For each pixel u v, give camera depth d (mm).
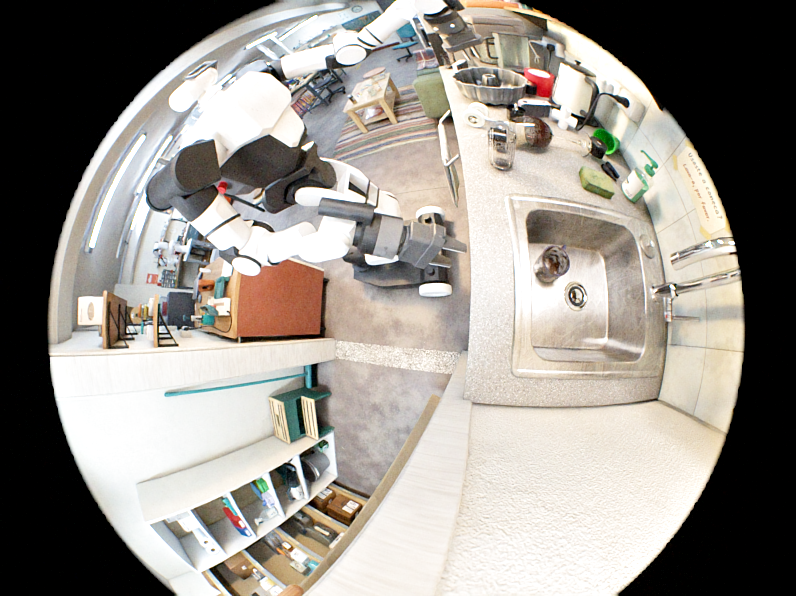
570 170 263
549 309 452
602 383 261
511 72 184
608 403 249
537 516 89
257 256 380
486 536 85
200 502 397
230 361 767
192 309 1321
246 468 854
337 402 1610
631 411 194
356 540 88
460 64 272
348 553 68
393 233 327
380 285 1267
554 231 375
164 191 113
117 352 204
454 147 1213
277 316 1159
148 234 1477
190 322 1306
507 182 338
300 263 1308
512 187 334
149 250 1613
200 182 160
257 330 1017
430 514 110
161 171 87
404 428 1381
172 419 578
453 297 1261
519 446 214
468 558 67
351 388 1552
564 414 281
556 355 354
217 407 920
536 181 309
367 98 1074
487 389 366
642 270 204
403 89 1378
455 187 639
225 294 912
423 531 92
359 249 349
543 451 188
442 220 1212
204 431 783
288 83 1384
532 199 317
